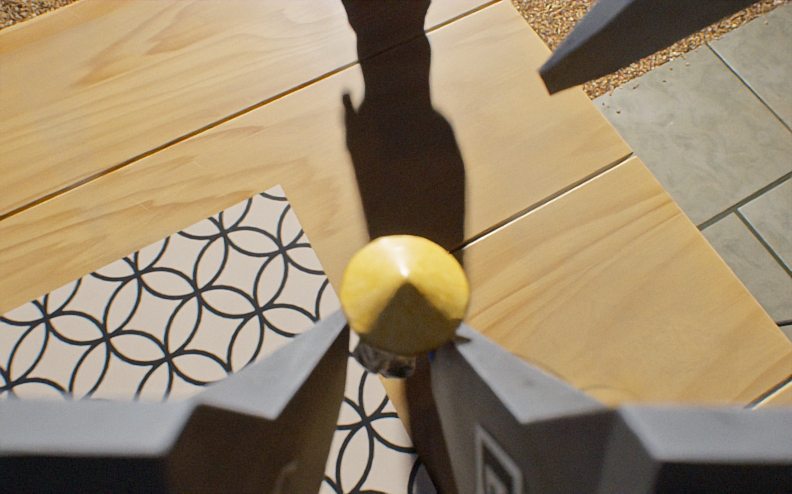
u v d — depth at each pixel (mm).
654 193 290
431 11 341
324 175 295
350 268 90
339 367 94
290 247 277
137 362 254
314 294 267
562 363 255
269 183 293
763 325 262
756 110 1201
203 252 276
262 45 330
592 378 252
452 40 331
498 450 64
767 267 1059
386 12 340
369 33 334
